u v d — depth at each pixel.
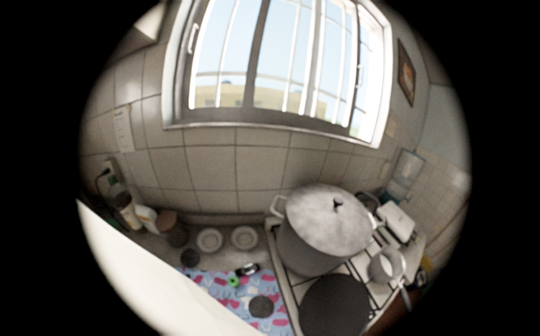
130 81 0.094
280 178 0.372
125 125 0.141
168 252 0.218
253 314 0.133
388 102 0.331
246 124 0.271
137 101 0.135
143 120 0.168
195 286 0.071
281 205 0.436
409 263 0.167
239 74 0.301
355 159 0.428
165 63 0.125
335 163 0.404
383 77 0.302
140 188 0.244
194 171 0.287
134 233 0.193
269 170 0.347
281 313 0.143
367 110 0.469
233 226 0.404
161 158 0.236
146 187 0.253
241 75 0.305
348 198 0.292
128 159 0.187
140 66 0.090
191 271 0.200
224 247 0.315
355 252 0.146
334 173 0.429
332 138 0.347
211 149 0.274
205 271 0.218
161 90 0.156
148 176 0.241
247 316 0.127
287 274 0.249
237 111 0.320
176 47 0.128
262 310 0.146
